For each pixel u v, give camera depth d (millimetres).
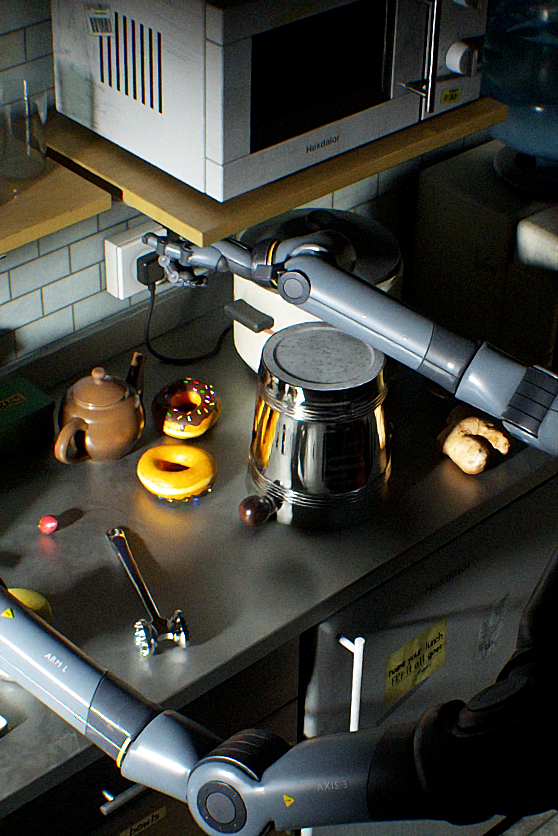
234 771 1512
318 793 1475
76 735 1846
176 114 1897
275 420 2076
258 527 2140
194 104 1865
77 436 2178
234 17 1776
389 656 2262
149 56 1886
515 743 1366
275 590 2050
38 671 1601
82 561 2071
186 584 2049
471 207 2645
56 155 2036
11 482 2184
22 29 2021
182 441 2271
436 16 1949
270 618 2011
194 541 2112
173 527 2131
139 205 1949
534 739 1367
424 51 2037
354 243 2308
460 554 2267
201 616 2007
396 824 2532
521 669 1437
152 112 1930
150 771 1560
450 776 1394
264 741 1555
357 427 2073
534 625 1451
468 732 1387
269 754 1541
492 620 2428
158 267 2321
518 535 2360
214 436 2283
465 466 2227
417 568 2203
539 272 2598
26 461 2220
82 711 1594
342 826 2408
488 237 2647
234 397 2355
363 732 1485
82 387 2183
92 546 2094
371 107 2016
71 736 1844
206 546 2106
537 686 1392
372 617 2181
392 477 2233
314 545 2118
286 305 2262
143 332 2435
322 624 2102
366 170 2035
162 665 1939
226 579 2060
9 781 1787
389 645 2248
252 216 1928
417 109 2078
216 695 2025
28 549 2083
